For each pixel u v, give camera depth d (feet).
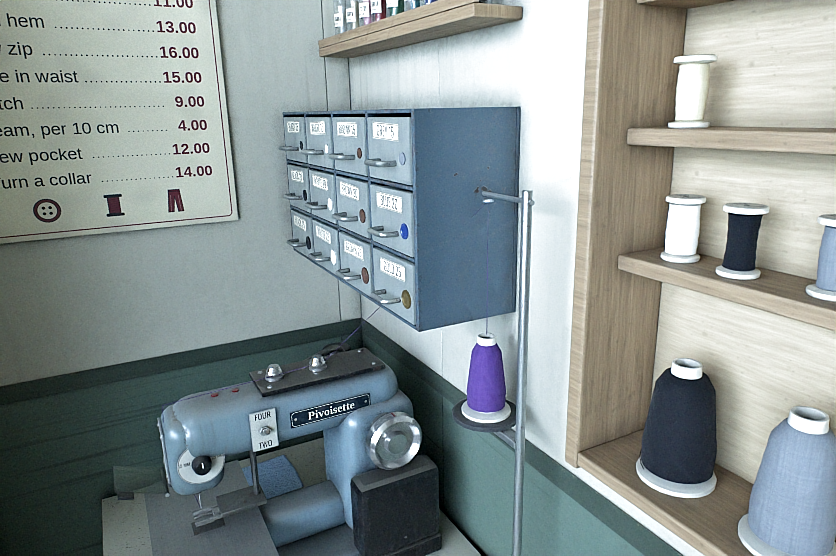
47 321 3.426
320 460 4.109
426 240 2.353
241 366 4.042
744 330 1.646
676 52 1.669
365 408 3.084
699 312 1.766
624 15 1.550
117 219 3.447
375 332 4.177
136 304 3.633
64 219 3.321
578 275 1.736
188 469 2.737
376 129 2.493
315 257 3.269
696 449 1.607
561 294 2.370
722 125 1.615
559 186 2.288
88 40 3.183
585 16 2.046
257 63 3.645
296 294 4.112
